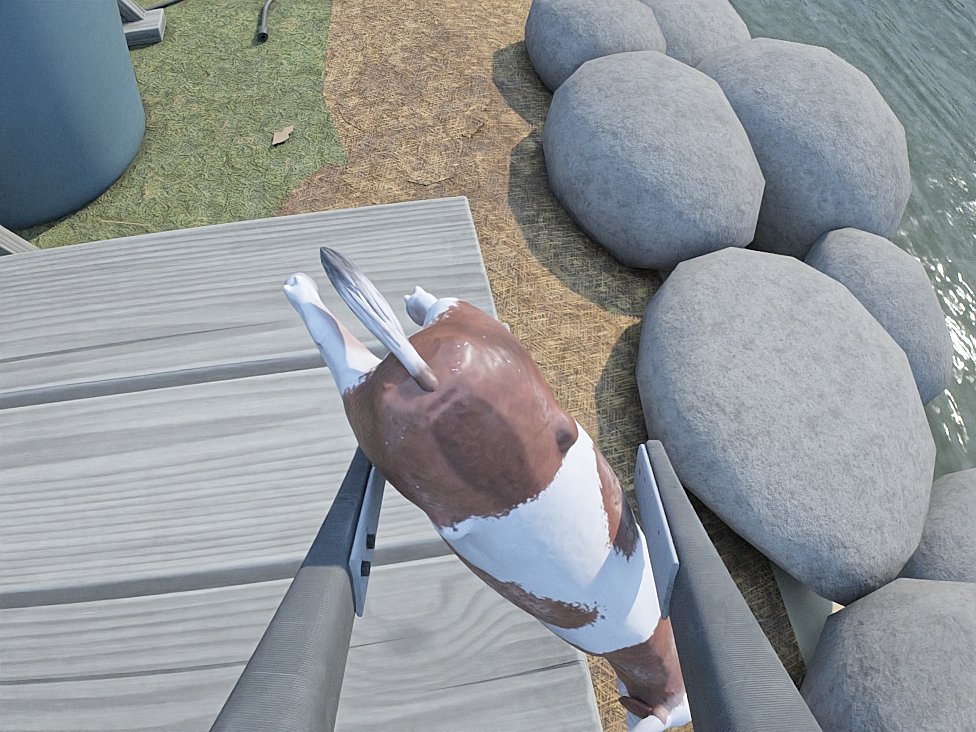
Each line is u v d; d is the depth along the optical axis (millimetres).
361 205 1349
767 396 1024
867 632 834
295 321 532
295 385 502
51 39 1060
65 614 405
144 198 1344
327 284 552
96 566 423
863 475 972
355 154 1426
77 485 452
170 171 1387
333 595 111
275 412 490
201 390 496
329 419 489
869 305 1337
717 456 994
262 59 1600
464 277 561
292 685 95
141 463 463
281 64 1591
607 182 1274
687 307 1127
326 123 1479
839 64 1583
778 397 1022
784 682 95
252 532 442
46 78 1093
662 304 1161
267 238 576
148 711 379
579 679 403
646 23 1540
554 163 1382
